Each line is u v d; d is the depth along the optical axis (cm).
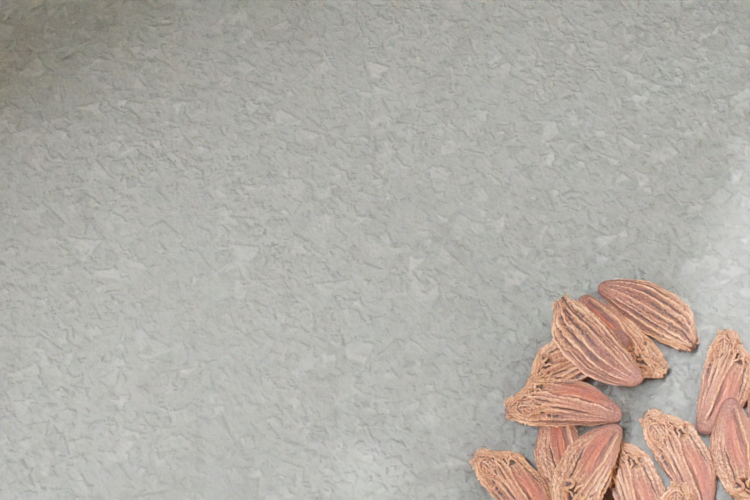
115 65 47.1
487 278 44.8
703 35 48.5
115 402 42.8
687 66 48.0
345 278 44.6
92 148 45.9
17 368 43.1
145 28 47.7
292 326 44.0
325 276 44.6
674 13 48.8
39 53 47.2
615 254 45.3
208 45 47.5
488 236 45.4
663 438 42.2
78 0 48.0
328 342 43.8
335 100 47.0
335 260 44.8
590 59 48.0
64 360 43.2
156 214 45.2
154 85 46.9
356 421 42.9
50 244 44.6
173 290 44.2
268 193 45.6
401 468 42.4
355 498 42.0
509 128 46.9
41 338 43.5
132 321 43.8
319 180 45.9
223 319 44.0
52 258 44.5
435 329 44.1
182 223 45.1
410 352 43.8
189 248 44.8
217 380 43.2
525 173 46.3
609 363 41.2
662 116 47.3
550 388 41.9
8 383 42.9
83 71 47.0
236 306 44.1
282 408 43.0
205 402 42.9
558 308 42.1
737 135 47.1
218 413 42.8
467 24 48.3
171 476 42.1
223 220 45.2
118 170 45.7
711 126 47.2
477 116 47.0
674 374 43.9
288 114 46.7
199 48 47.5
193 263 44.6
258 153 46.1
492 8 48.6
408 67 47.6
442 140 46.6
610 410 41.3
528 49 48.0
